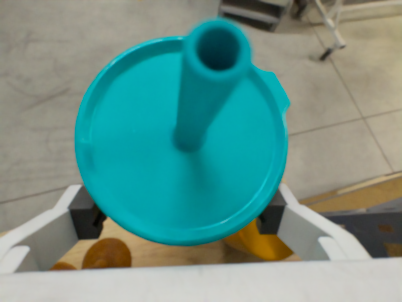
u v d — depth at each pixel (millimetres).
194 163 87
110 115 86
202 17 1595
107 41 1430
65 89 1281
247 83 96
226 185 88
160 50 93
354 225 310
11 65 1296
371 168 1322
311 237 85
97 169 82
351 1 1800
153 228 80
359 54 1640
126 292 51
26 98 1236
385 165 1339
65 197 91
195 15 1594
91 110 84
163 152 86
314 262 61
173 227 82
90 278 54
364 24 1762
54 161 1135
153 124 87
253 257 298
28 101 1231
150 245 289
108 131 85
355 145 1364
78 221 89
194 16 1590
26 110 1212
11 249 68
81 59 1362
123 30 1475
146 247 288
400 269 59
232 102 94
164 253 288
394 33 1764
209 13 1616
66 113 1231
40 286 52
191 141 76
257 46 1556
